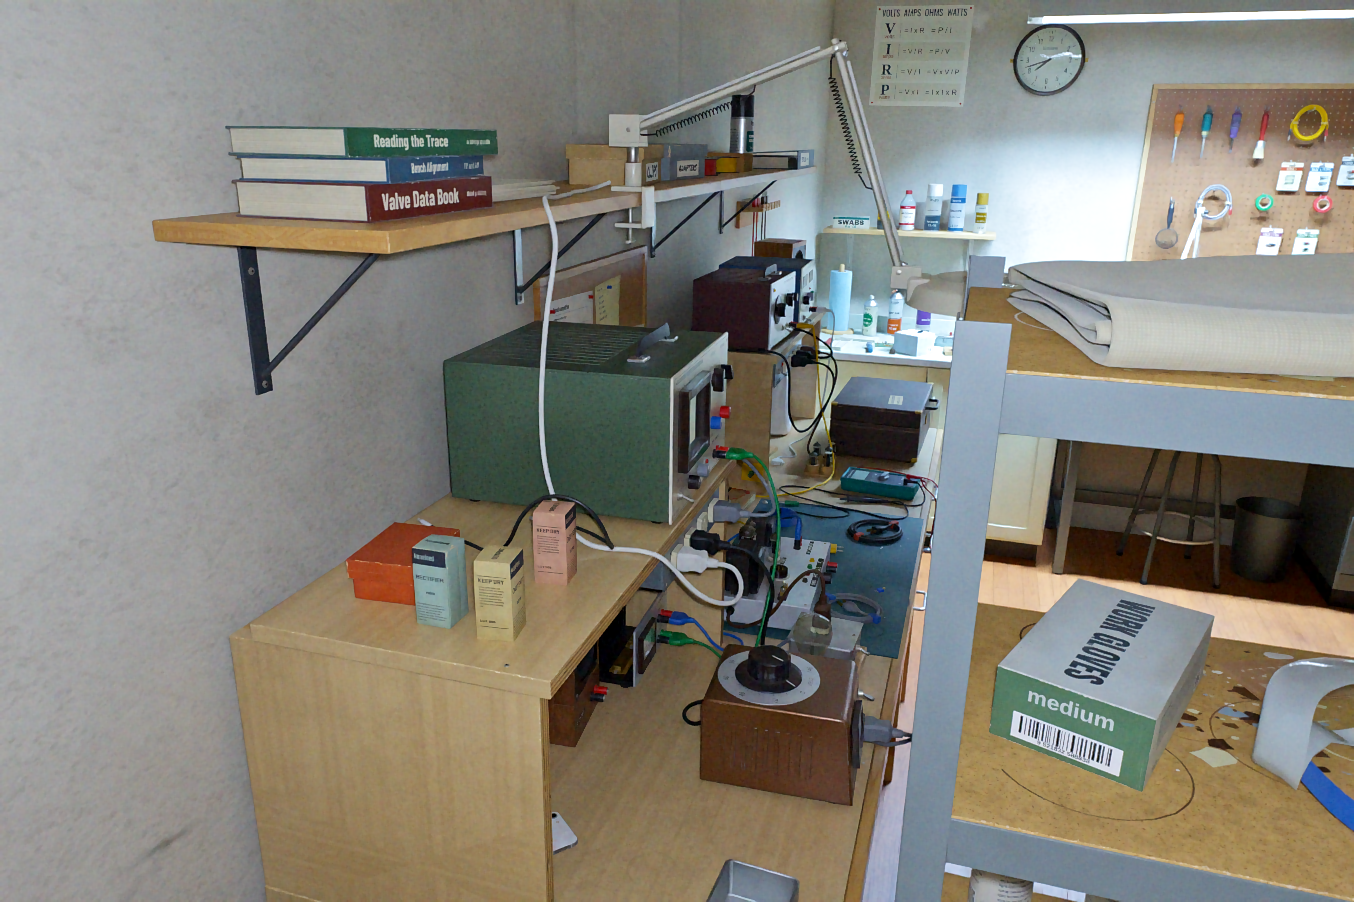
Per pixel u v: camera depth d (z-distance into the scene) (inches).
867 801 48.94
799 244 106.95
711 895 40.16
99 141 31.95
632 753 52.49
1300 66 146.25
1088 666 31.15
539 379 44.00
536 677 34.92
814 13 147.34
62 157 30.74
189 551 37.65
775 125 129.60
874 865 93.70
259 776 41.02
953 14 158.48
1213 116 150.90
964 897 43.88
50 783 32.77
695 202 97.90
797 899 40.87
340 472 46.33
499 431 49.13
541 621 38.93
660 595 61.79
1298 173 148.67
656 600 61.02
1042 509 155.76
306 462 43.84
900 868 28.97
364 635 37.67
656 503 47.90
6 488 30.12
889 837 97.48
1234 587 153.13
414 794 38.52
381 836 39.81
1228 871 26.07
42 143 30.04
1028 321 30.30
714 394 54.58
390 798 39.00
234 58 37.17
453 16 51.54
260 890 43.94
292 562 43.65
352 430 46.89
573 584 42.15
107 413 33.38
